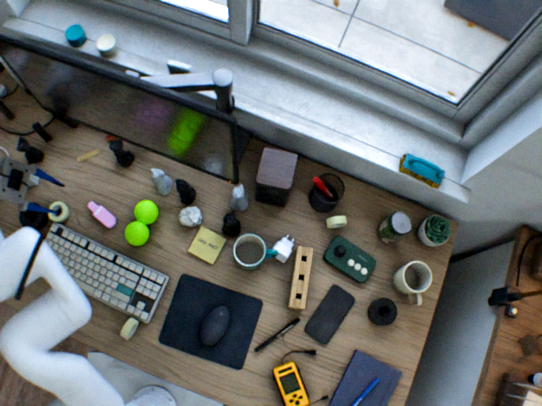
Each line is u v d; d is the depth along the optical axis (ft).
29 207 3.052
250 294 3.803
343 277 3.945
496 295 3.699
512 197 3.457
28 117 3.851
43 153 3.784
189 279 3.748
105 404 2.417
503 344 3.469
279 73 3.598
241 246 3.860
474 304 4.243
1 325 5.586
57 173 3.783
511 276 3.616
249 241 3.827
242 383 3.634
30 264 2.106
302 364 3.736
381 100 3.524
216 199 3.938
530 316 3.554
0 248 2.073
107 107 2.742
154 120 2.679
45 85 2.736
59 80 2.571
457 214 4.185
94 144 3.888
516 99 2.839
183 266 3.774
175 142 2.925
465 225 4.357
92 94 2.614
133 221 3.794
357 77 3.540
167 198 3.879
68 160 3.822
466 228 4.418
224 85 2.926
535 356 3.485
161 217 3.836
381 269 4.007
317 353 3.773
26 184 2.979
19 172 2.888
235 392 3.610
